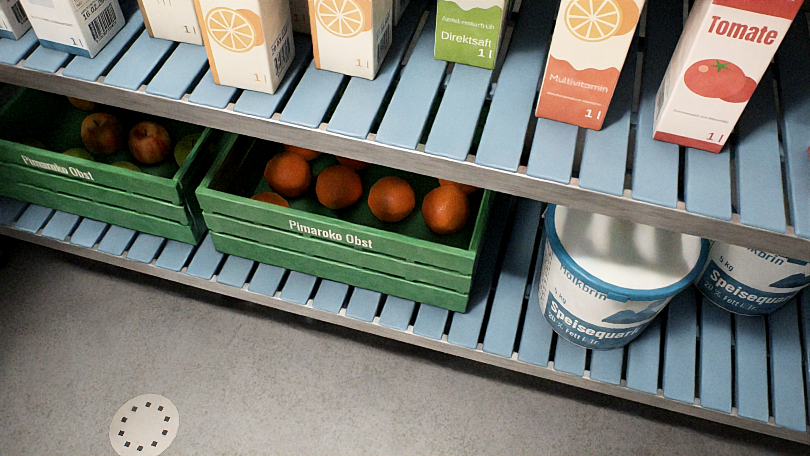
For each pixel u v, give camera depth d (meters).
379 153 0.686
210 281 1.020
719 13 0.557
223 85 0.717
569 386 1.106
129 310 1.171
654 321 0.991
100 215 1.053
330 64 0.725
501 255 1.262
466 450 1.038
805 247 0.625
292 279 1.020
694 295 1.020
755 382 0.935
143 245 1.051
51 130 1.187
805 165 0.669
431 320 0.984
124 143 1.171
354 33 0.681
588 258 0.827
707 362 0.952
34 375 1.092
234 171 1.013
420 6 0.811
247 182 1.072
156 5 0.722
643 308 0.838
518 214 1.107
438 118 0.694
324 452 1.031
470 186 1.073
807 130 0.700
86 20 0.710
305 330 1.157
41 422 1.045
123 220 1.045
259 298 1.018
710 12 0.558
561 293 0.891
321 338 1.149
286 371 1.110
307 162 1.080
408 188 1.048
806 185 0.652
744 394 0.924
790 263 0.861
